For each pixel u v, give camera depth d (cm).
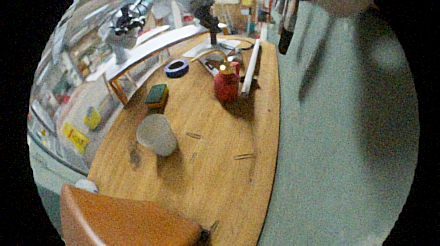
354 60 6.4
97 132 135.4
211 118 36.0
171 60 56.5
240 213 22.9
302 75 22.9
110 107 163.5
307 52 19.9
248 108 38.0
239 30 356.3
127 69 66.5
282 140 30.0
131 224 7.8
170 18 367.1
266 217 22.3
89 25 216.3
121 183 24.7
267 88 43.3
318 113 15.0
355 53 5.9
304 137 18.4
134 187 24.7
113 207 8.5
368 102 5.2
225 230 20.8
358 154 6.0
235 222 21.8
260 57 57.1
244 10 289.2
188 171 28.0
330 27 9.4
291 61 32.1
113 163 27.6
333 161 9.6
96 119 139.0
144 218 11.3
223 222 21.9
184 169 28.2
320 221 7.5
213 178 27.3
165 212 18.6
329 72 12.2
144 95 42.4
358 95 6.6
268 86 44.0
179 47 270.3
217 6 293.8
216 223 21.6
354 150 6.7
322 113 13.9
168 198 24.3
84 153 113.1
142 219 10.6
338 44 8.7
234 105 38.6
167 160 29.3
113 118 149.6
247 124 34.9
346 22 5.2
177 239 9.8
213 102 39.3
